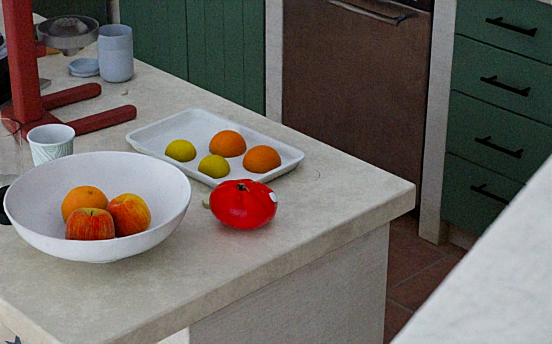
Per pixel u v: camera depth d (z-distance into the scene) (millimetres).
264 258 1842
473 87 3309
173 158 2117
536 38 3096
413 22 3398
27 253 1855
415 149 3560
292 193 2026
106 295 1751
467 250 3608
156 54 4381
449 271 3504
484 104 3300
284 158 2130
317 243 1913
